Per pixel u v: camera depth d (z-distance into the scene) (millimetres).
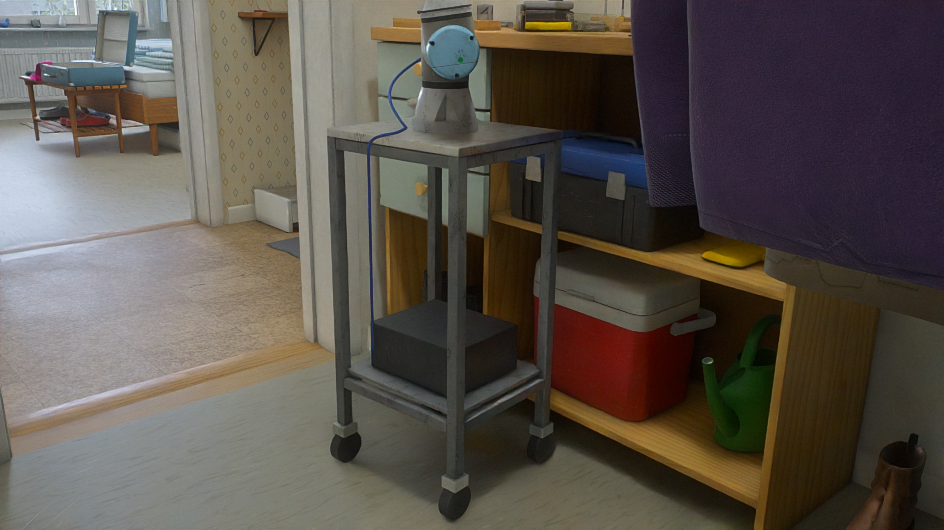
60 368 2240
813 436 1555
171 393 2105
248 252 3321
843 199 591
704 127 666
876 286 819
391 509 1631
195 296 2809
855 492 1713
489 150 1446
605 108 2047
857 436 1709
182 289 2877
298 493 1680
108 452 1823
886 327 1645
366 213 2278
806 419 1515
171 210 3982
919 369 1612
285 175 3889
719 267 1512
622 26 1825
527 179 1796
